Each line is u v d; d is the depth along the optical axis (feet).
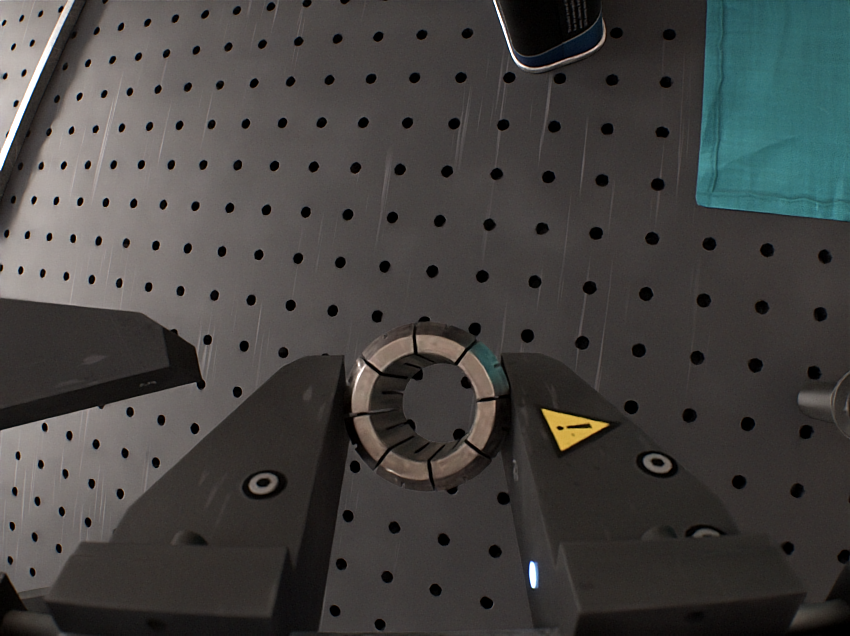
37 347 0.441
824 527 0.734
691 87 0.841
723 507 0.325
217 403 1.044
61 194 1.224
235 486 0.350
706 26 0.837
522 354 0.494
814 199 0.773
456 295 0.926
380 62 1.005
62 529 1.143
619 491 0.341
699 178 0.825
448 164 0.949
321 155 1.023
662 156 0.847
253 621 0.243
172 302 1.096
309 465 0.367
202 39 1.138
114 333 0.447
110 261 1.156
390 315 0.957
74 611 0.244
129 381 0.456
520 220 0.905
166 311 1.098
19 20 1.355
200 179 1.102
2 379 0.434
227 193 1.078
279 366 1.011
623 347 0.842
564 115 0.898
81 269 1.181
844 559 0.734
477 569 0.877
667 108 0.850
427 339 0.437
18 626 0.268
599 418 0.408
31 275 1.232
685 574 0.256
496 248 0.913
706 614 0.245
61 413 0.501
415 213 0.959
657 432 0.817
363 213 0.988
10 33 1.361
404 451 0.454
